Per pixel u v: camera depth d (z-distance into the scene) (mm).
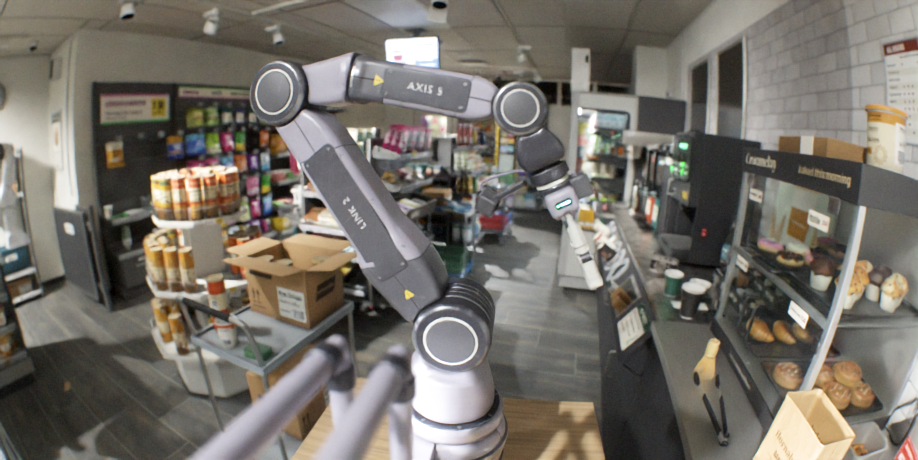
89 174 2682
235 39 3852
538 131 389
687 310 1156
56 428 1232
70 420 1346
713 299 1300
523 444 674
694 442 611
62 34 2156
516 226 6399
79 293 2872
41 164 2722
